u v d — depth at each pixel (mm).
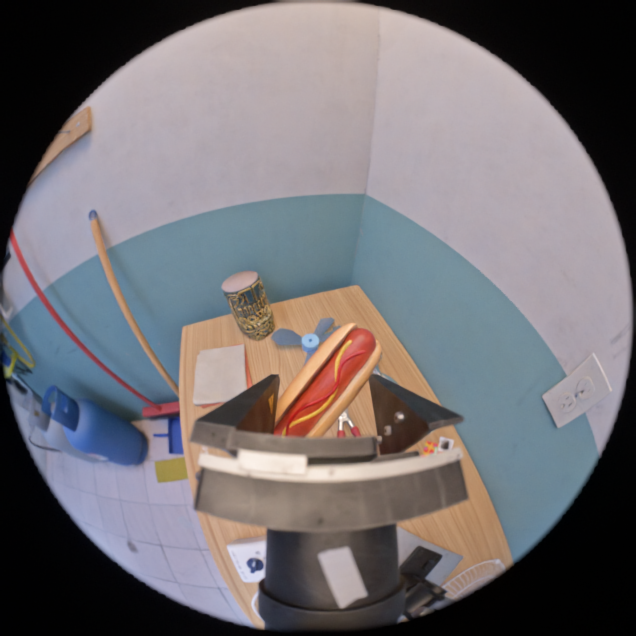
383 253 519
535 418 174
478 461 290
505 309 232
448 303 353
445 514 231
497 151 148
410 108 239
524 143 100
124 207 289
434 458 56
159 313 535
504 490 197
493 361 267
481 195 213
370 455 58
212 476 51
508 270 213
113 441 569
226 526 225
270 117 291
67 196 165
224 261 515
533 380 186
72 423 366
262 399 108
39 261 183
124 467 702
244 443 58
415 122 251
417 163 304
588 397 79
